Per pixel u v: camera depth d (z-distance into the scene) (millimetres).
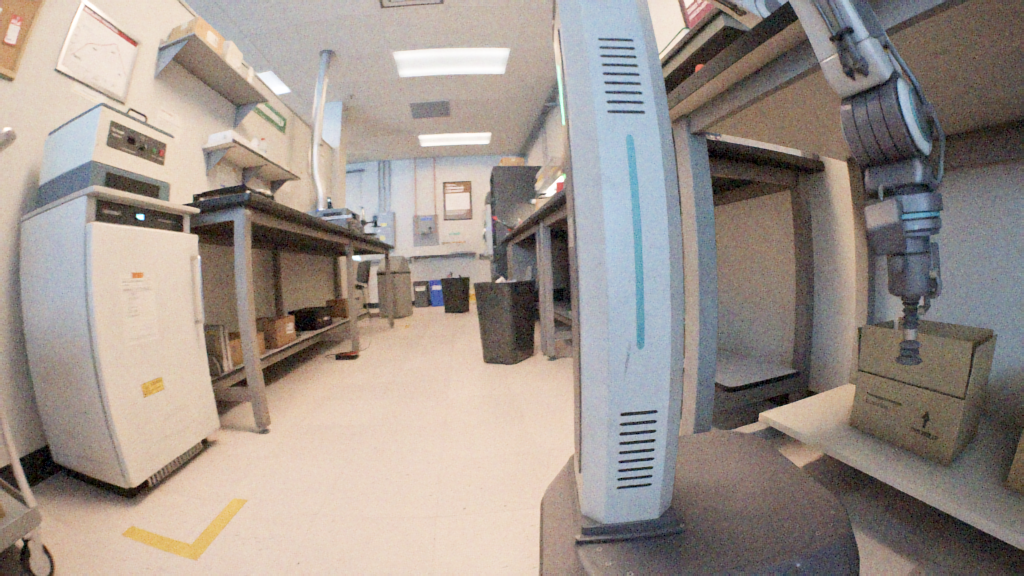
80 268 525
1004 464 218
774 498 370
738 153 885
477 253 6911
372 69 3323
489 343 2284
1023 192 268
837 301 953
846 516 287
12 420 375
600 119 341
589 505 384
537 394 1684
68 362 523
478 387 1829
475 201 6851
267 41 2396
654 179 342
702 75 515
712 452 528
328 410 1491
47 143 494
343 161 4129
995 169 340
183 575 421
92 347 547
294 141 2881
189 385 923
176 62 1187
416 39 2901
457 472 1005
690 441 579
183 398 880
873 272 762
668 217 345
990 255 394
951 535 297
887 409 492
